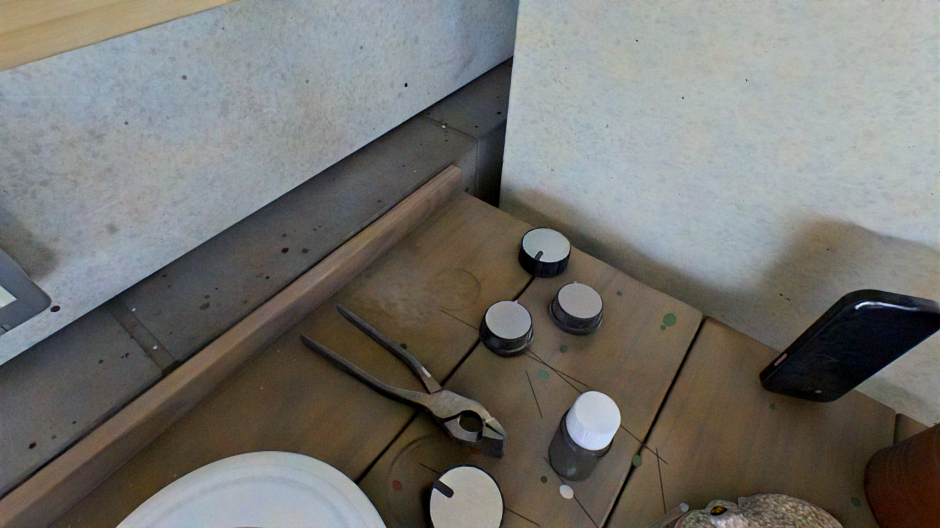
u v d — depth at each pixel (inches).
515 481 12.62
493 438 12.01
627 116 16.41
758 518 10.39
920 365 15.06
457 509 11.27
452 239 19.21
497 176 26.12
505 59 28.11
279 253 16.85
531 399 14.29
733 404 14.26
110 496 12.24
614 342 15.78
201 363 13.66
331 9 16.65
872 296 10.90
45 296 11.69
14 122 11.06
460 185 21.08
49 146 11.84
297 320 16.00
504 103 24.82
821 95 12.48
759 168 14.61
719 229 16.74
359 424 13.68
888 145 12.20
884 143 12.23
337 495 8.58
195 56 13.67
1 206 11.62
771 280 16.63
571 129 18.24
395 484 12.51
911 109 11.49
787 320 17.17
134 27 7.63
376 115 21.19
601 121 17.18
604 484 12.59
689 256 18.25
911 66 11.03
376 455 13.08
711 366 15.17
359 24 17.97
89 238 13.66
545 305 16.86
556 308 16.04
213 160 15.70
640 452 13.31
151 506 8.43
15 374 13.35
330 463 12.90
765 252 16.14
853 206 13.57
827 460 13.11
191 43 13.41
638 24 14.36
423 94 23.25
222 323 14.67
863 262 14.30
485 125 23.23
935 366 14.78
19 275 11.01
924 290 13.69
